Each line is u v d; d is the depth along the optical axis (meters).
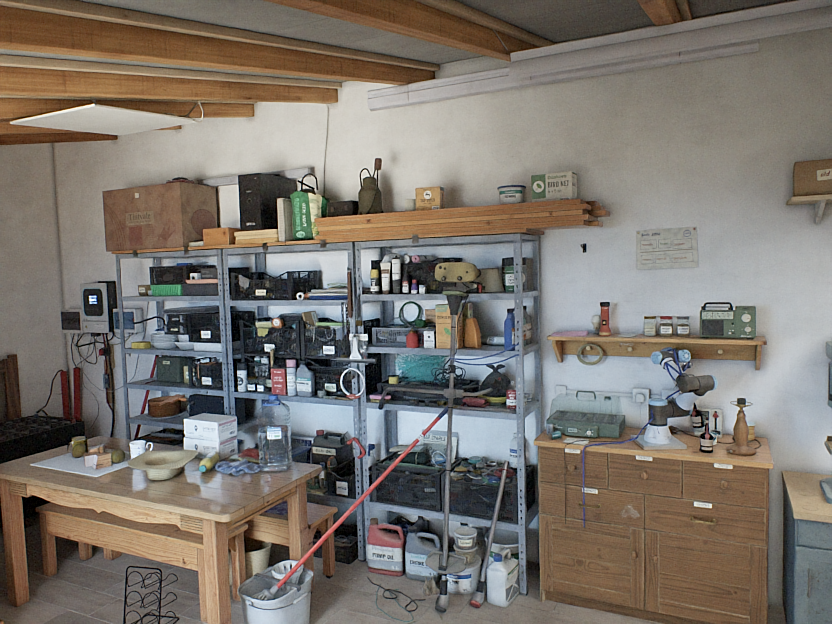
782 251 3.116
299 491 3.301
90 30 1.749
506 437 3.821
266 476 3.177
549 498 3.265
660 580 3.058
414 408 3.634
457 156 3.825
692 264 3.292
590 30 3.220
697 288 3.296
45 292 5.388
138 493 2.982
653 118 3.329
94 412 5.461
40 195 5.345
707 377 2.962
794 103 3.048
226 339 4.234
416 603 3.356
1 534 4.447
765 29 2.356
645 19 3.084
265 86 3.499
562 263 3.595
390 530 4.036
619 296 3.471
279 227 3.962
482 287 3.445
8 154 5.104
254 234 4.056
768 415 3.196
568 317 3.603
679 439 3.216
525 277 3.559
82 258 5.381
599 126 3.451
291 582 3.123
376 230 3.651
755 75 3.111
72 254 5.433
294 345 4.109
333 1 1.575
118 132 3.435
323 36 2.551
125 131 3.418
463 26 2.367
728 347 3.233
